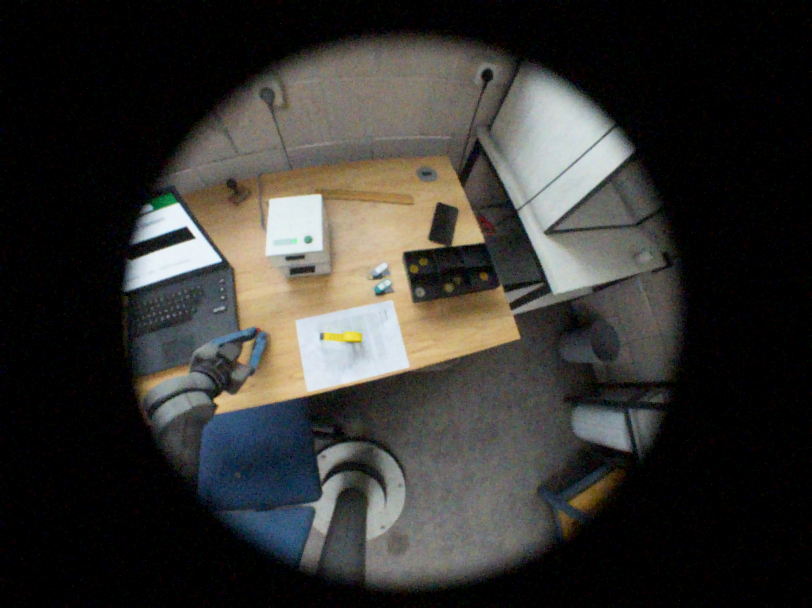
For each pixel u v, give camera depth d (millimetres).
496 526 1095
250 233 590
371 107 623
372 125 686
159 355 456
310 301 566
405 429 1185
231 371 357
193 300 503
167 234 408
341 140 715
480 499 1130
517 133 630
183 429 247
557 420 1311
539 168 596
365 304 584
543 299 1184
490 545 1060
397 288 608
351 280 596
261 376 502
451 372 1301
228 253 566
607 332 1252
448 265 604
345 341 548
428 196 706
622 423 970
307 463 691
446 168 753
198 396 270
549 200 597
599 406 1167
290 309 553
